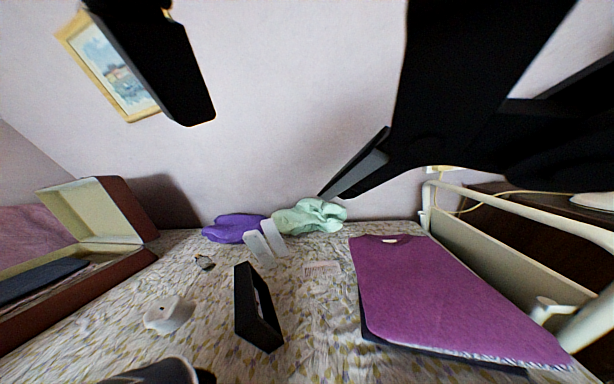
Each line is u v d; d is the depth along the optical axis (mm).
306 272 407
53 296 389
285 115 480
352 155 515
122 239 680
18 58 530
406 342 197
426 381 196
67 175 867
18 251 676
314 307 315
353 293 330
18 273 609
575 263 286
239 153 591
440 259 310
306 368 227
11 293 479
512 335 181
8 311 452
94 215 716
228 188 713
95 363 286
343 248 482
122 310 397
